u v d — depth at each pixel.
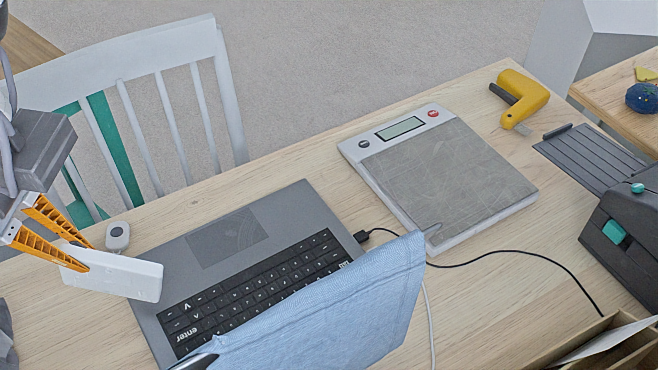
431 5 2.603
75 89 0.956
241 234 0.850
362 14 2.554
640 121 1.019
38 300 0.795
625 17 1.668
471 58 2.353
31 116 0.508
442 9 2.583
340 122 2.104
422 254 0.603
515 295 0.804
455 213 0.854
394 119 1.009
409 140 0.952
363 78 2.267
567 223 0.885
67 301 0.794
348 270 0.568
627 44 1.640
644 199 0.730
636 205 0.733
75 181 1.050
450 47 2.400
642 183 0.763
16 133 0.476
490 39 2.438
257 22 2.511
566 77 1.812
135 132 1.062
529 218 0.891
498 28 2.490
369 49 2.389
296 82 2.249
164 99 1.057
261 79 2.260
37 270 0.826
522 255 0.847
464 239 0.852
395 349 0.751
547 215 0.895
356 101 2.179
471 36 2.451
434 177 0.900
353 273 0.567
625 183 0.771
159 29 0.974
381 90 2.221
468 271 0.829
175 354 0.729
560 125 1.026
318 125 2.093
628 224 0.757
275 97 2.191
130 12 2.556
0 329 0.728
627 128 1.011
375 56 2.358
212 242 0.840
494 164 0.918
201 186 0.930
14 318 0.777
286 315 0.541
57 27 2.479
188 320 0.758
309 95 2.200
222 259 0.821
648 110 1.009
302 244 0.837
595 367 0.730
